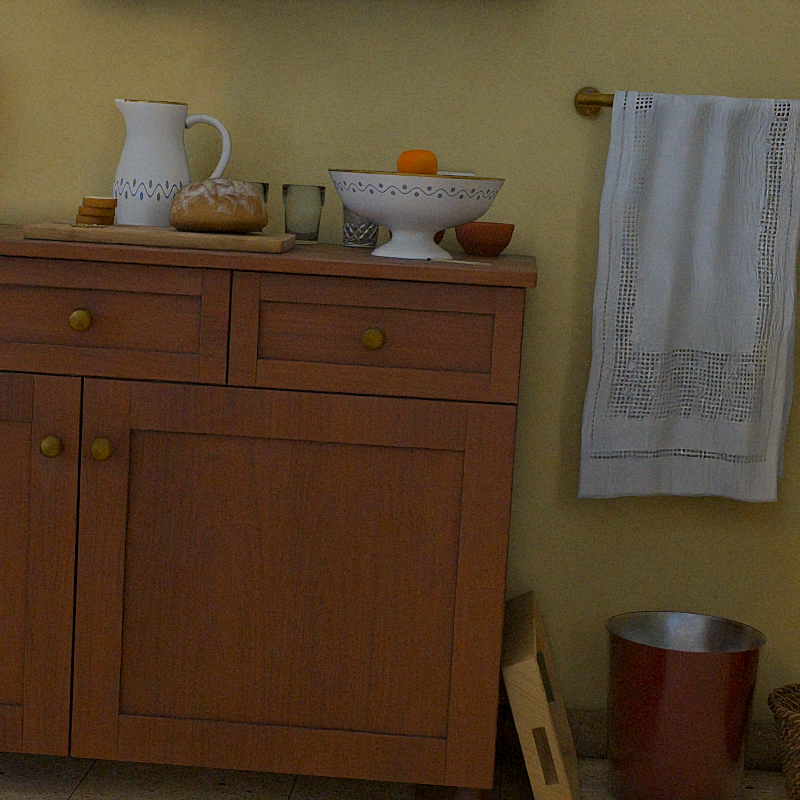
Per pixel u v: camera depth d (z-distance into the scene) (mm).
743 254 2963
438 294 2608
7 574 2710
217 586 2691
